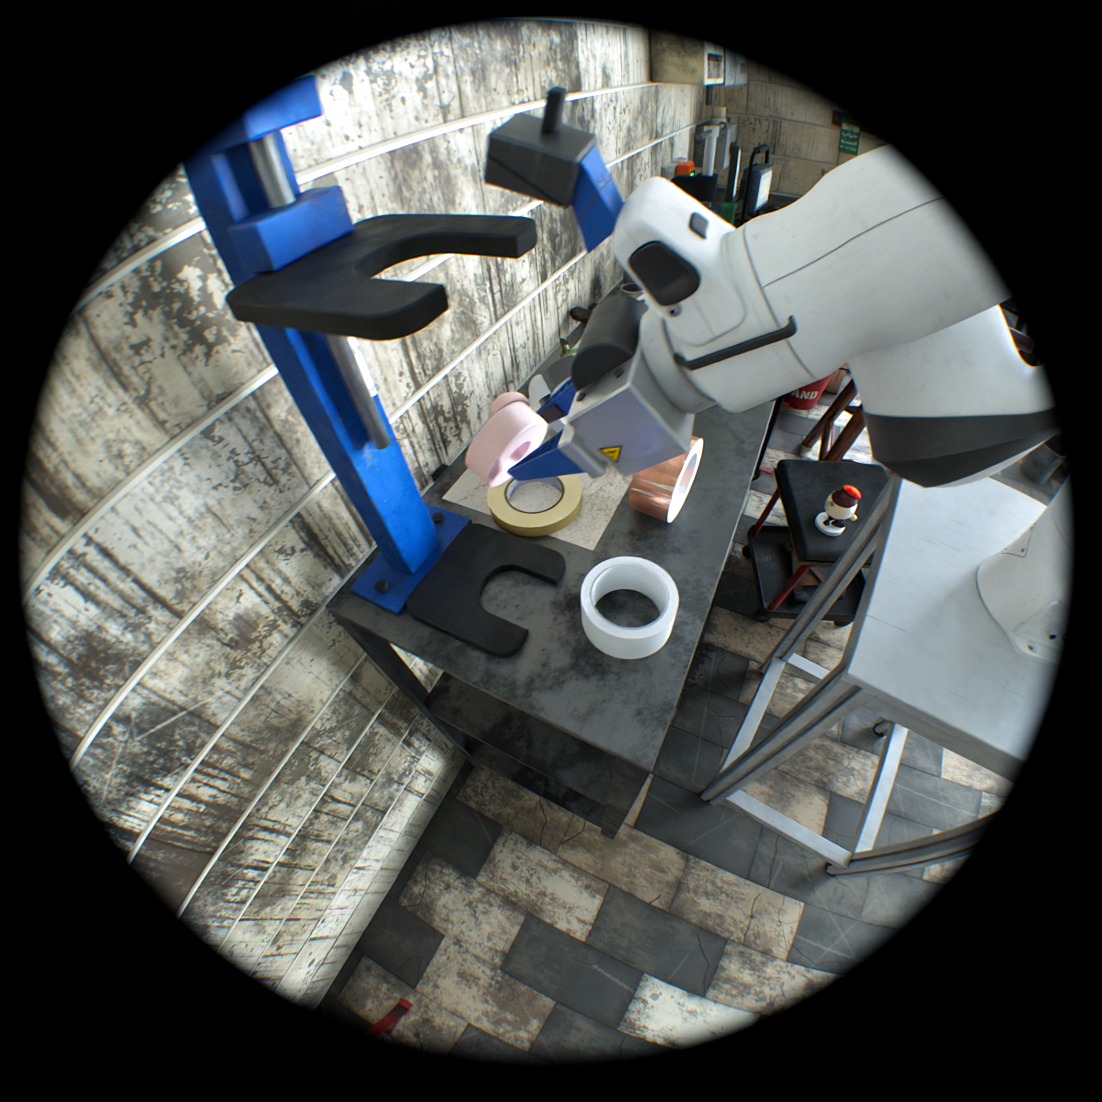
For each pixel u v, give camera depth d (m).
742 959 0.901
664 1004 0.859
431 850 1.111
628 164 0.957
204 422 0.377
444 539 0.591
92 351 0.275
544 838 1.113
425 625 0.525
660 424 0.248
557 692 0.463
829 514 1.072
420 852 1.109
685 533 0.577
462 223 0.278
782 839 1.055
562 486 0.621
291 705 0.584
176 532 0.384
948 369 0.209
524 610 0.526
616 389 0.239
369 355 0.523
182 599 0.407
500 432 0.331
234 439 0.409
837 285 0.174
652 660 0.476
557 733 0.801
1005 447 0.202
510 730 0.810
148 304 0.301
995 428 0.201
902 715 0.462
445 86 0.459
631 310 0.262
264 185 0.244
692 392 0.247
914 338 0.183
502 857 1.091
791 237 0.180
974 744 0.414
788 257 0.181
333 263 0.255
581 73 0.673
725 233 0.214
